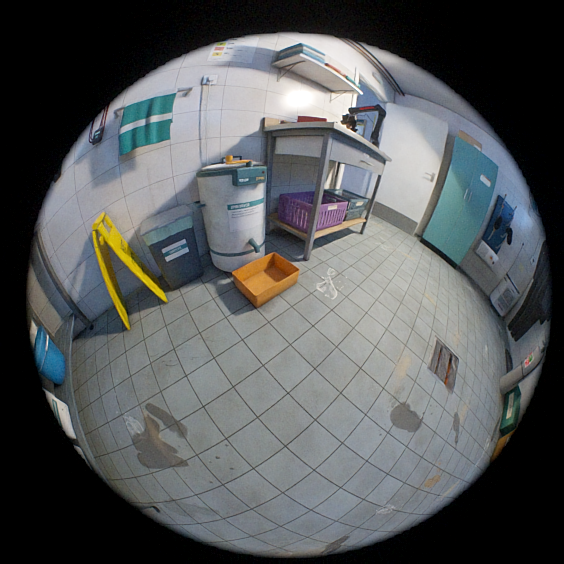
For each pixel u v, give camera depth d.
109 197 0.353
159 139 0.328
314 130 0.540
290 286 0.912
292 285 0.923
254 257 0.904
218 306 0.787
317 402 0.530
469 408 0.378
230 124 0.549
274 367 0.615
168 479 0.190
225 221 0.674
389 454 0.351
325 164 0.637
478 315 0.944
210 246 0.823
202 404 0.470
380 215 2.167
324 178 0.703
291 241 1.276
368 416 0.485
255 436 0.423
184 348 0.610
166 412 0.405
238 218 0.681
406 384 0.570
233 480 0.281
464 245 1.243
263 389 0.550
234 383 0.550
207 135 0.528
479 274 1.349
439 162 0.983
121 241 0.487
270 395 0.537
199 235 0.953
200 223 0.904
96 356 0.420
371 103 1.098
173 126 0.354
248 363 0.614
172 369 0.535
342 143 0.590
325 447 0.406
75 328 0.397
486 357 0.601
